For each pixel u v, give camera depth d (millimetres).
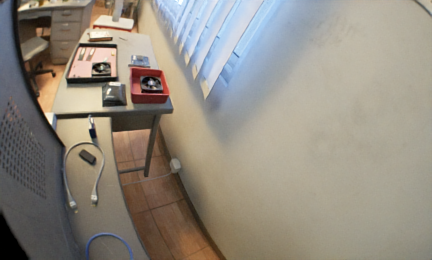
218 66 531
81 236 134
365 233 224
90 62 480
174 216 848
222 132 645
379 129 249
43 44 565
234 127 592
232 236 630
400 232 137
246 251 559
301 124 401
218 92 655
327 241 305
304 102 394
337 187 317
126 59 643
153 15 1586
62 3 626
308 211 370
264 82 487
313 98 375
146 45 836
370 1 224
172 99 1026
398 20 180
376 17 224
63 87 334
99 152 310
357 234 242
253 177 529
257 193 516
